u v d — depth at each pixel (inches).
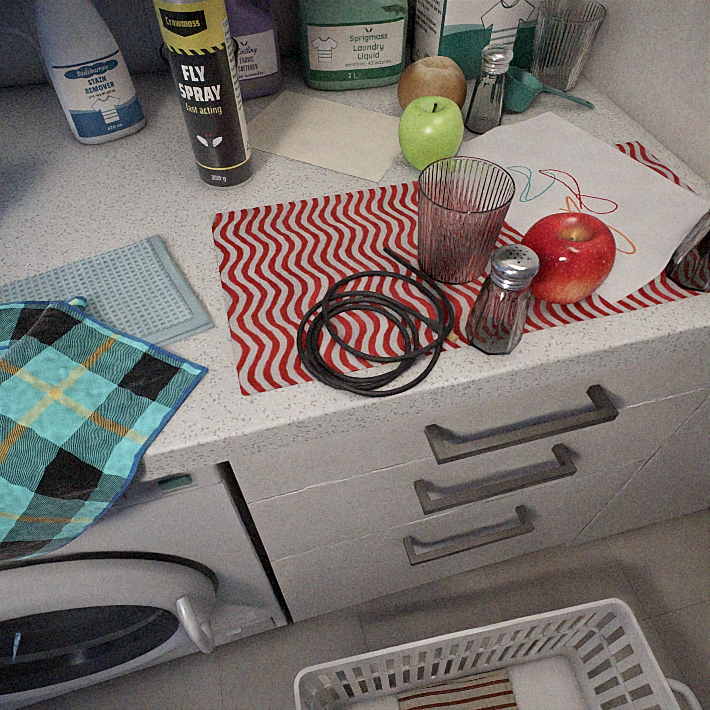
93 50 23.97
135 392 17.36
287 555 28.75
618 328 19.24
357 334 19.02
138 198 23.98
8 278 20.80
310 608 38.38
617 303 19.95
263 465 20.42
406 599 46.89
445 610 46.36
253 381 17.75
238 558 30.35
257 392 17.47
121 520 23.17
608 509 39.43
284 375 17.90
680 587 47.65
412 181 24.83
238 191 24.34
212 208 23.56
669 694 33.68
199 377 17.73
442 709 41.69
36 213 23.28
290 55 32.61
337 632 45.30
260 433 16.91
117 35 29.53
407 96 26.70
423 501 24.97
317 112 28.64
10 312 19.19
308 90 30.17
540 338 18.95
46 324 18.05
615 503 38.64
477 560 40.82
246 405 17.21
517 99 27.62
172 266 20.98
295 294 20.24
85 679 34.23
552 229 18.51
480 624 45.70
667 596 47.19
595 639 40.25
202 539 27.01
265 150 26.38
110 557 26.52
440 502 24.94
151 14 29.21
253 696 42.55
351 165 25.55
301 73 31.42
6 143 26.63
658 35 25.91
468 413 21.70
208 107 21.40
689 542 50.08
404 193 24.19
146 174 25.12
